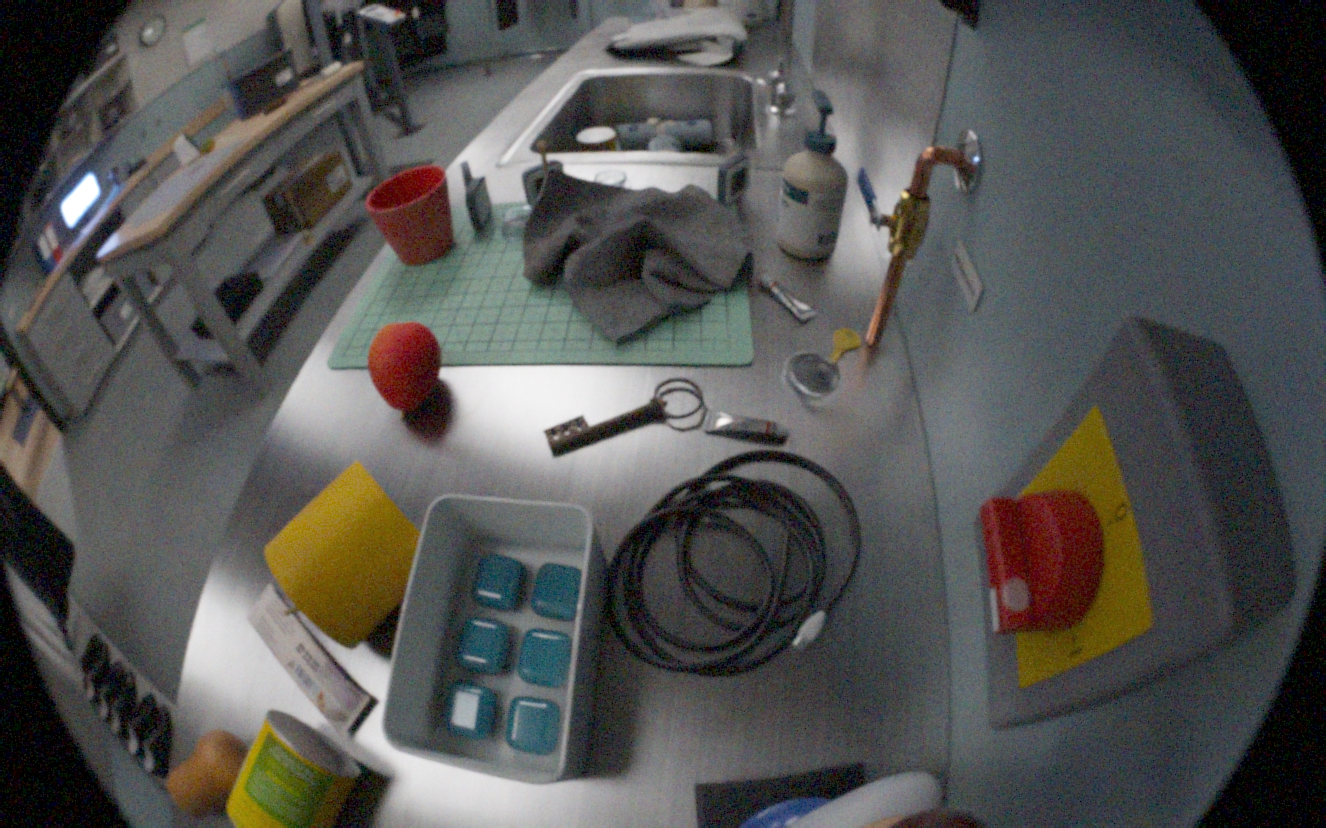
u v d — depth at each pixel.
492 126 0.874
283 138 1.514
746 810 0.233
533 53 4.313
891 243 0.398
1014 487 0.172
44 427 1.702
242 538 0.376
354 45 2.795
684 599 0.355
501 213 0.655
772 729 0.295
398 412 0.461
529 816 0.259
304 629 0.323
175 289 2.374
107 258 1.062
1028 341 0.261
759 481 0.402
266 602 0.329
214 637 0.313
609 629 0.343
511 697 0.309
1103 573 0.107
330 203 2.151
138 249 1.074
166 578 1.209
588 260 0.510
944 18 0.308
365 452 0.434
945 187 0.378
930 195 0.414
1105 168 0.165
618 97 1.084
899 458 0.416
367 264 2.188
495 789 0.270
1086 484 0.123
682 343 0.496
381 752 0.278
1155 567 0.085
